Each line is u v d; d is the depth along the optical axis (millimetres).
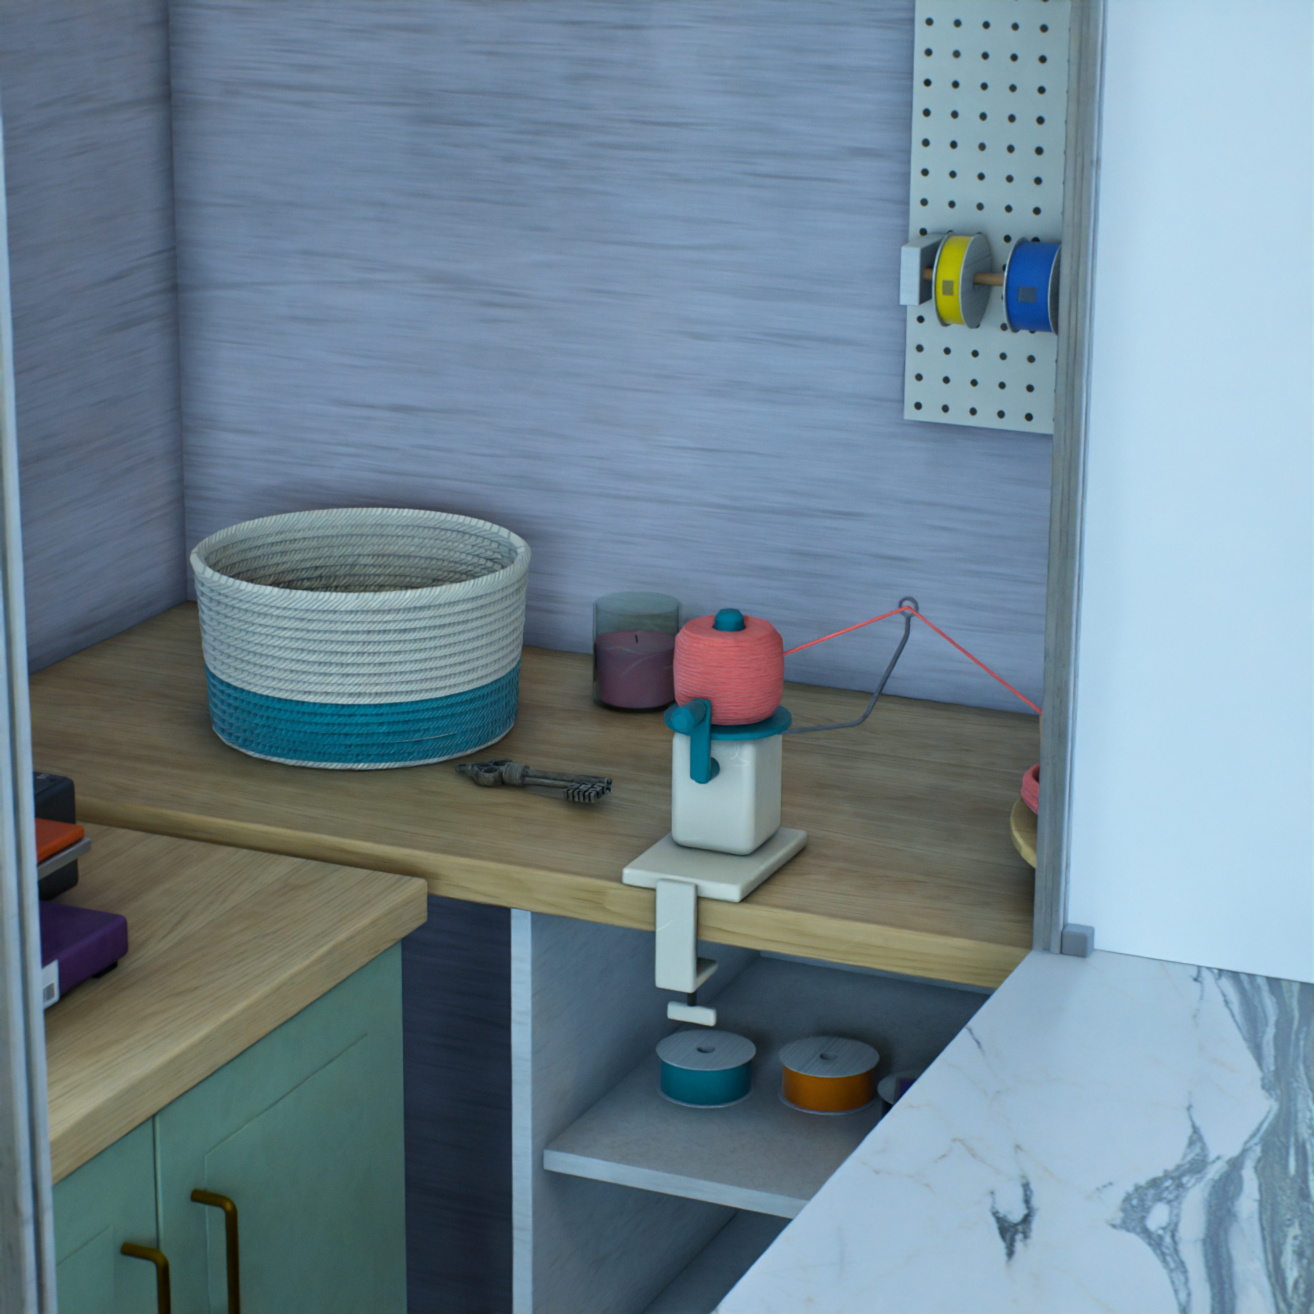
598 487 3216
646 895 2668
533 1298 2850
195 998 2448
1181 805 2398
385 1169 2704
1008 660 3097
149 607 3367
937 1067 2251
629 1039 2972
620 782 2906
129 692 3132
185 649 3263
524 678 3185
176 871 2692
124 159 3228
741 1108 2911
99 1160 2307
